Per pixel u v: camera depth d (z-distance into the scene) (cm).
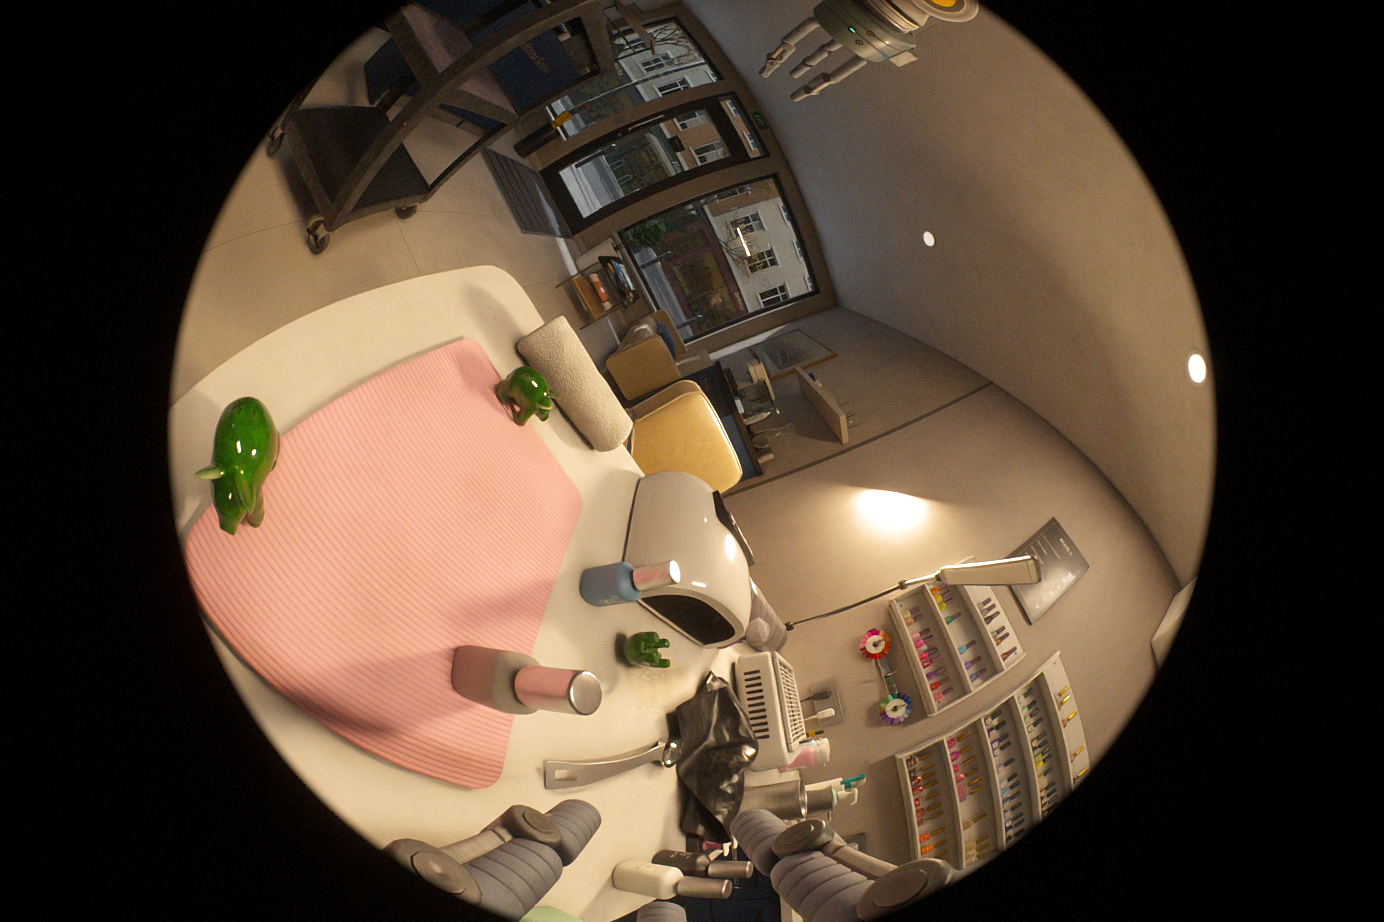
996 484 86.3
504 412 19.3
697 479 38.4
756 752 18.9
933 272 139.9
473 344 17.6
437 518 11.3
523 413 19.9
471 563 12.3
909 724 43.4
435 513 11.3
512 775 6.1
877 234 176.8
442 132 73.0
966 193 74.5
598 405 27.4
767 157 225.3
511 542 15.7
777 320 337.9
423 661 6.8
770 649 59.2
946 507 94.9
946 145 62.5
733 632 32.7
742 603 29.7
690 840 8.6
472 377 16.9
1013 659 36.3
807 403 195.8
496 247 131.6
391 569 7.7
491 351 19.9
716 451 96.7
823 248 281.2
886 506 111.8
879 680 61.0
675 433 86.3
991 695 33.3
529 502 18.7
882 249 182.4
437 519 11.3
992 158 43.4
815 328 292.7
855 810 26.0
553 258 207.0
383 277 57.4
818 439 164.4
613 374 208.7
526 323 25.8
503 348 21.5
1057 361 67.1
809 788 35.2
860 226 191.9
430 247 80.7
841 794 27.7
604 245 245.0
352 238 39.8
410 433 11.2
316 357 5.9
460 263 100.4
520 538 16.6
